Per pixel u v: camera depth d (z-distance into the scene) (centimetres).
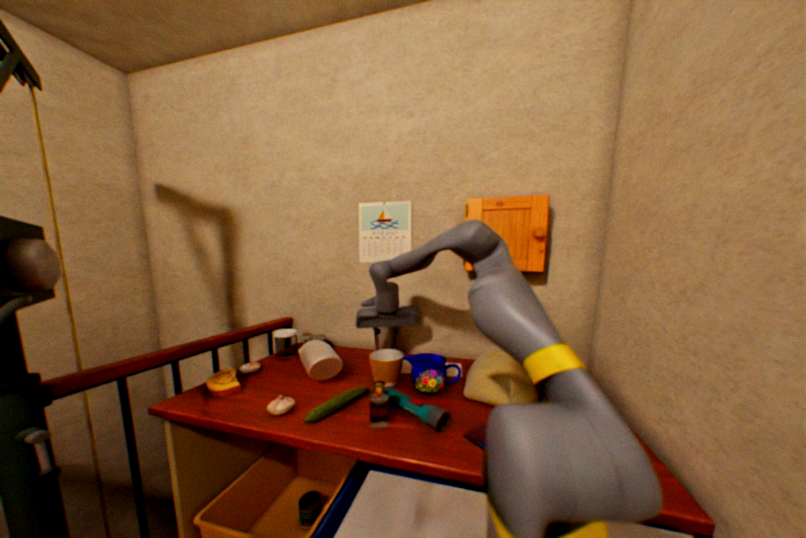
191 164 119.4
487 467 23.7
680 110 51.4
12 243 37.6
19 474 46.7
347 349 108.0
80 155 109.7
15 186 95.1
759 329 34.5
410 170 95.1
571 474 16.9
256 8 89.4
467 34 84.8
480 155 88.5
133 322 129.1
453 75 87.4
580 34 77.4
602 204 81.6
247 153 111.2
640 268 61.9
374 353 80.7
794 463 29.9
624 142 72.7
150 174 126.3
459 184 91.5
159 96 118.8
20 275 37.4
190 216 123.5
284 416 60.9
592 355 86.2
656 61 60.0
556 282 87.8
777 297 32.5
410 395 71.1
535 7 79.3
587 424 19.5
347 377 81.8
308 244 109.7
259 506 93.7
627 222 68.8
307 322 114.9
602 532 18.2
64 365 108.5
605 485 16.7
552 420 19.9
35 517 48.4
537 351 27.3
